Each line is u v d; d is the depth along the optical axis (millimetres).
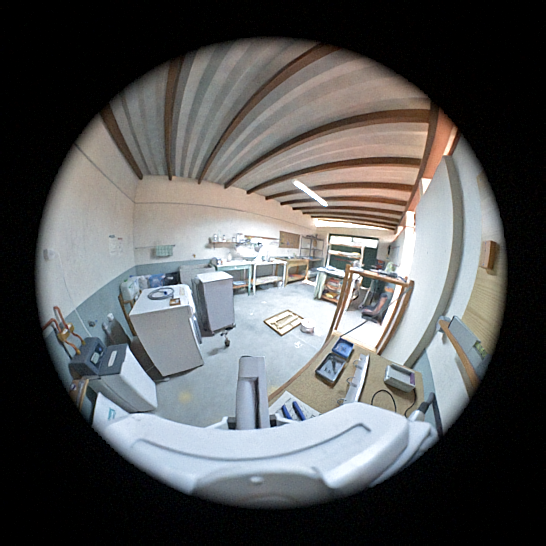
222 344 1452
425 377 169
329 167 1228
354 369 377
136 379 386
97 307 448
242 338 1629
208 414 552
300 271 5375
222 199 2523
